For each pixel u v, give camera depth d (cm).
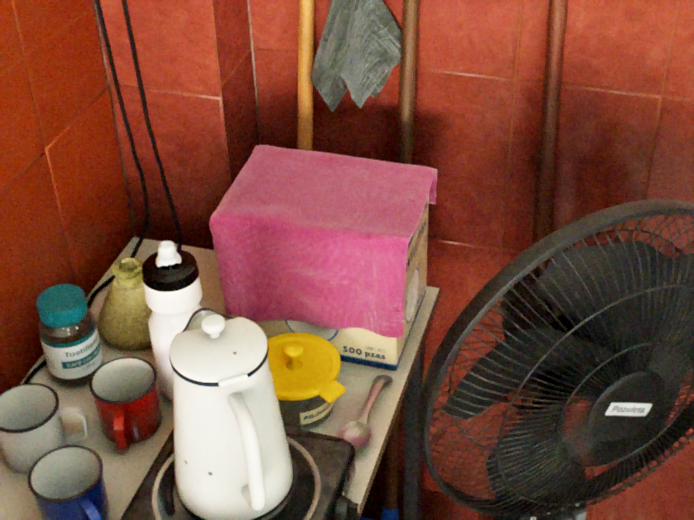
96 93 157.5
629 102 151.9
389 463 194.3
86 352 141.6
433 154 166.5
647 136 154.2
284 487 117.8
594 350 121.0
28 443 129.2
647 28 144.8
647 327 119.8
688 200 158.3
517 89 155.8
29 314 149.1
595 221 108.8
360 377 144.7
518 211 168.1
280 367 136.2
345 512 120.8
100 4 140.0
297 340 140.2
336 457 125.8
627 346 120.6
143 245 169.7
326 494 121.4
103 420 134.4
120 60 157.3
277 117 171.0
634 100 151.5
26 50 138.3
